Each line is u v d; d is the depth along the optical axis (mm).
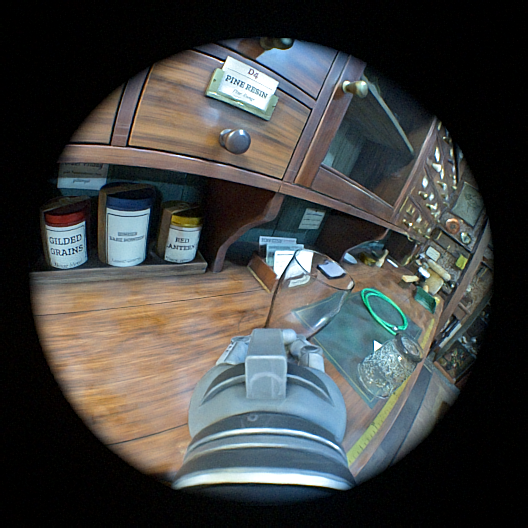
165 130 152
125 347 224
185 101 144
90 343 203
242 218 332
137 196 264
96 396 160
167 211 313
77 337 199
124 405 169
